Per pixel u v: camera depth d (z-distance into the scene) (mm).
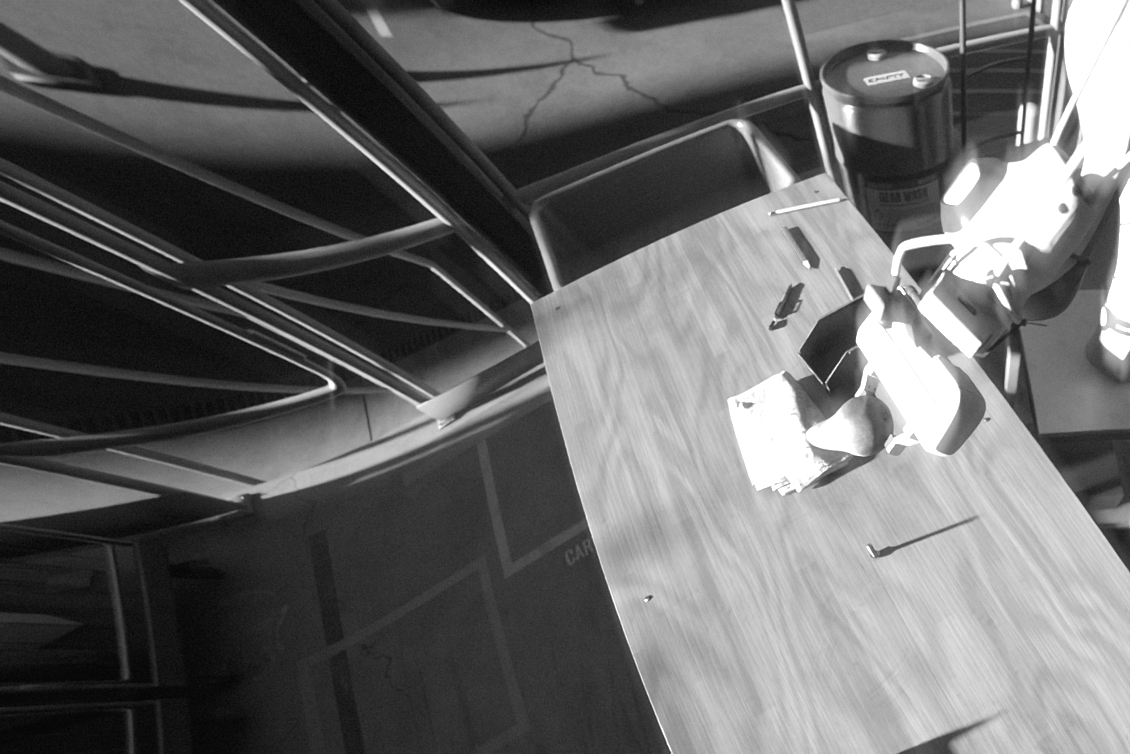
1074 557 734
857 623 694
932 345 449
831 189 943
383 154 1117
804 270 872
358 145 1091
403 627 1486
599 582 1564
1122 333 901
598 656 1498
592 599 1547
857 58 1334
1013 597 713
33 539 1465
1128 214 714
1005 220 343
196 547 1533
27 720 1243
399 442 1687
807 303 848
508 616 1517
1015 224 343
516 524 1608
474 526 1600
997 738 661
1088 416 975
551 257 1067
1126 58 339
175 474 2800
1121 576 729
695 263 874
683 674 664
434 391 1709
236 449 2871
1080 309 1053
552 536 1601
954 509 746
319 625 1472
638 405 779
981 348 406
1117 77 353
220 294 1190
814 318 839
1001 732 663
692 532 721
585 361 803
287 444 2899
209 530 1552
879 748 651
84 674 1272
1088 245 458
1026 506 753
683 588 697
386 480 1638
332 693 1411
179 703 1284
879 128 1318
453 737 1398
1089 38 338
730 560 711
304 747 1361
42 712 1168
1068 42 356
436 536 1583
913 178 1505
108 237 1100
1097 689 683
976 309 382
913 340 415
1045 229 344
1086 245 459
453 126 1127
